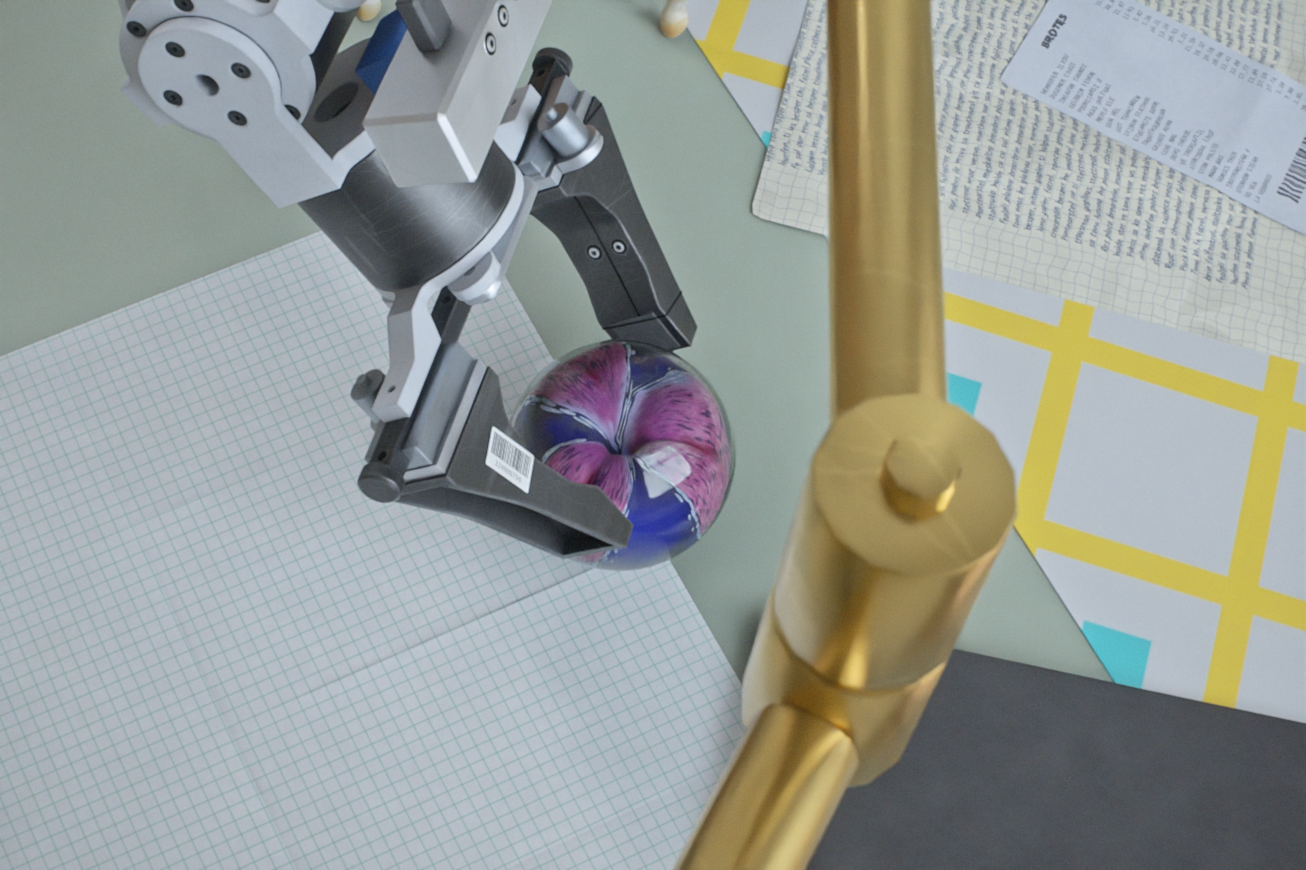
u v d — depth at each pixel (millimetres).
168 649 757
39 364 804
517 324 829
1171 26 920
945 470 203
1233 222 877
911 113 236
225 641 760
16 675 748
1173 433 829
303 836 730
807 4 911
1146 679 781
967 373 834
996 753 753
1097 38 913
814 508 206
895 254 226
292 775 740
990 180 876
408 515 788
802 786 228
